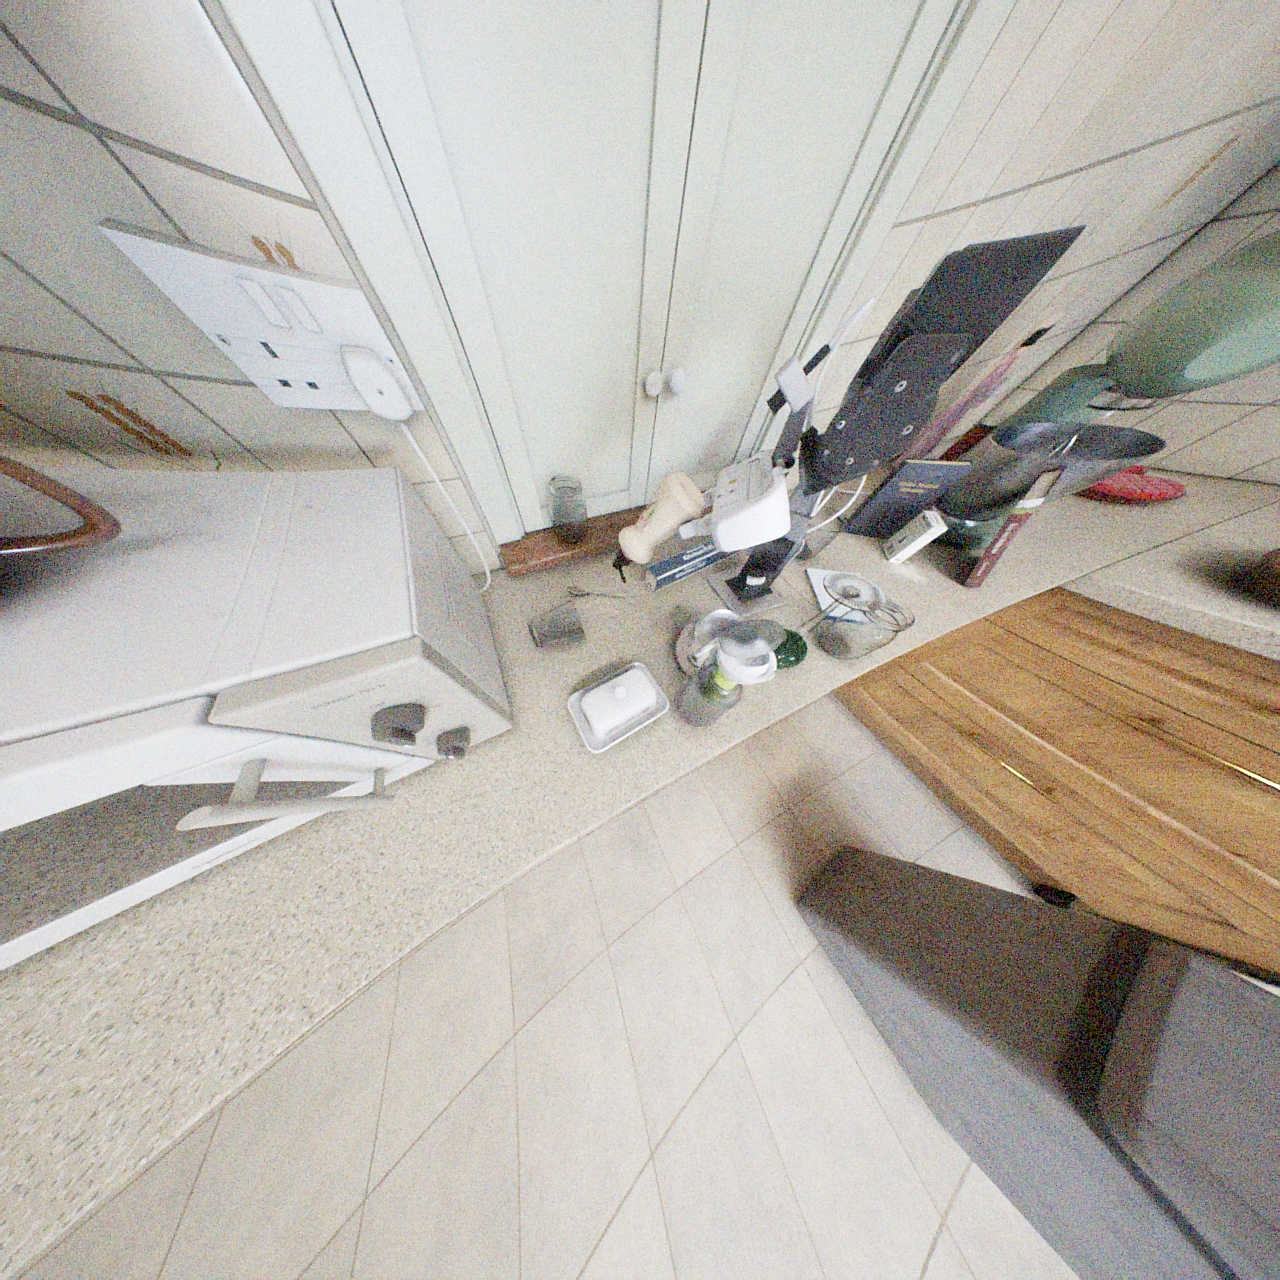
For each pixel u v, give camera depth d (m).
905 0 0.417
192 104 0.283
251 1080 0.877
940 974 0.687
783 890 1.064
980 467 0.714
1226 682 0.724
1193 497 0.906
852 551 0.782
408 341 0.366
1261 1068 0.533
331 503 0.334
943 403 0.975
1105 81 0.566
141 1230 0.818
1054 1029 0.581
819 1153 0.846
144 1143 0.303
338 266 0.329
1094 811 0.916
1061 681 0.851
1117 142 0.643
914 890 0.850
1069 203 0.679
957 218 0.583
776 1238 0.802
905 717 1.181
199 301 0.308
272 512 0.317
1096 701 0.828
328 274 0.331
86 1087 0.318
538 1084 0.853
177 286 0.302
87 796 0.214
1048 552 0.788
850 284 0.555
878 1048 0.925
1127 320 0.979
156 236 0.298
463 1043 0.879
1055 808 0.971
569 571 0.689
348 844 0.385
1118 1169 0.536
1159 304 0.671
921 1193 0.848
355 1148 0.828
